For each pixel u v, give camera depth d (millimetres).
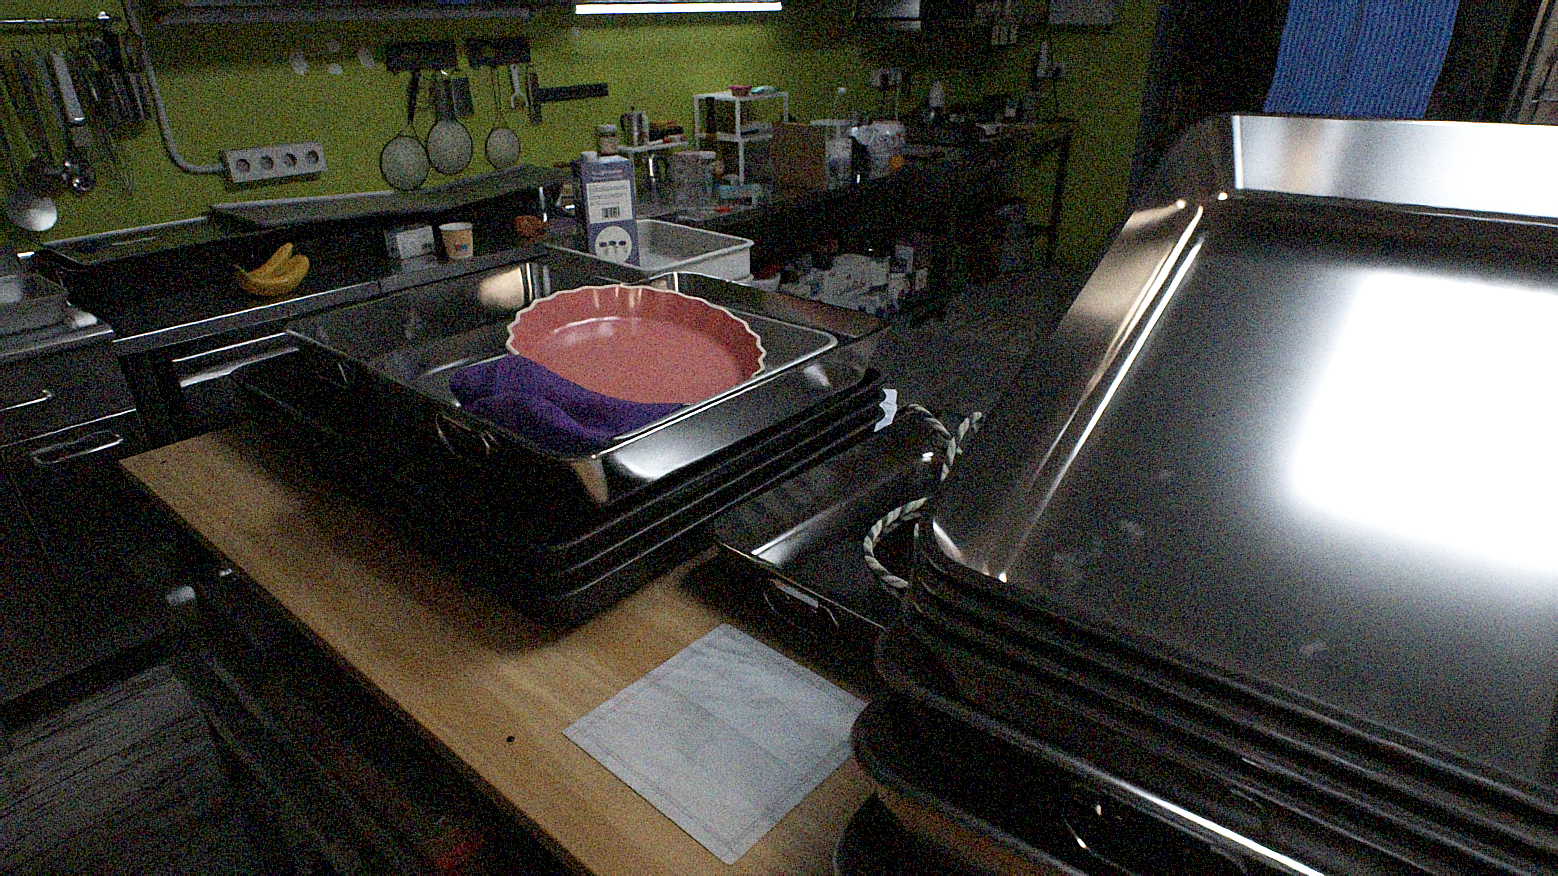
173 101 2391
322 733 804
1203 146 665
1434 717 409
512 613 802
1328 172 634
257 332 2140
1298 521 493
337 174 2769
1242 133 655
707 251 1650
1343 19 2339
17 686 1913
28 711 2114
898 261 4273
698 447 816
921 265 4394
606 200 1512
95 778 1926
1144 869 508
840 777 628
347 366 1065
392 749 785
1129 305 623
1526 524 455
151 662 2269
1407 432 510
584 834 587
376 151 2839
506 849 713
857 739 471
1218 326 605
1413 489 486
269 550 901
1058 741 472
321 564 877
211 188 2518
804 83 4297
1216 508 514
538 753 651
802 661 739
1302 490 505
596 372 958
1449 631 432
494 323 1003
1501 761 390
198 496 1004
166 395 2162
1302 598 464
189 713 2102
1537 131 552
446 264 2442
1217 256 650
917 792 438
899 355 1765
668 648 756
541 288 1421
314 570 868
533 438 839
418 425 894
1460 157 583
